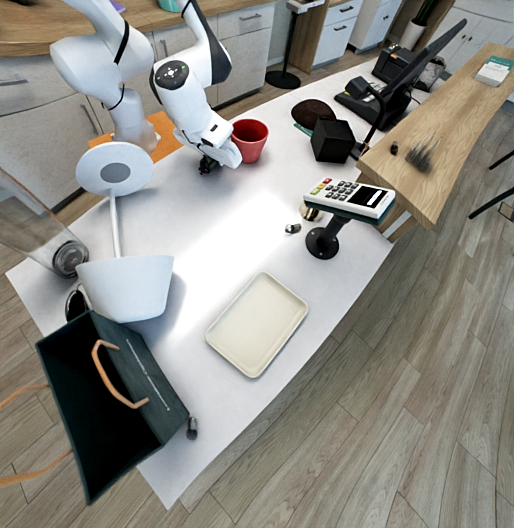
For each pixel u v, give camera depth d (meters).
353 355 1.445
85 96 1.178
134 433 0.369
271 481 1.115
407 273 1.719
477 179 2.355
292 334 0.555
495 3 2.755
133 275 0.402
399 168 0.584
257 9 1.537
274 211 0.677
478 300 1.711
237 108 2.217
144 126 0.771
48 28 0.988
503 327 1.641
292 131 0.821
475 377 1.456
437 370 1.449
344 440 1.235
